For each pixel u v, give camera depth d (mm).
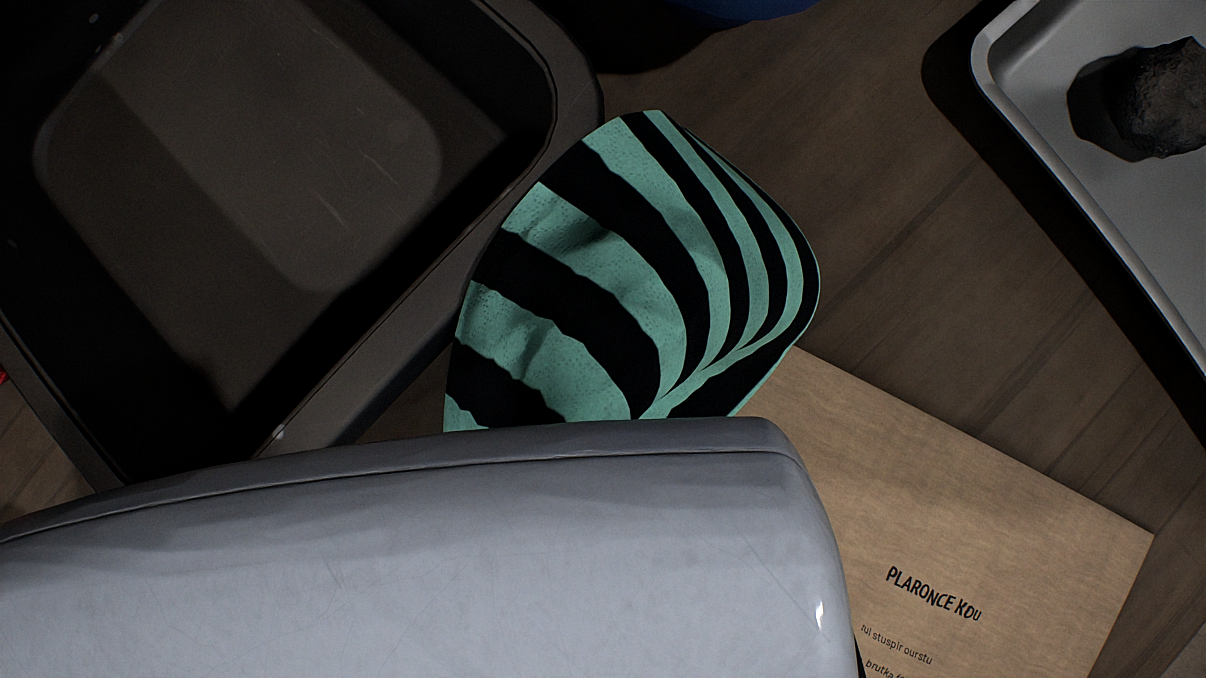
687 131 387
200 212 421
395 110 420
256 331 419
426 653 53
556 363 261
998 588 404
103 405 334
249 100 423
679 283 289
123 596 55
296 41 423
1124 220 409
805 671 53
